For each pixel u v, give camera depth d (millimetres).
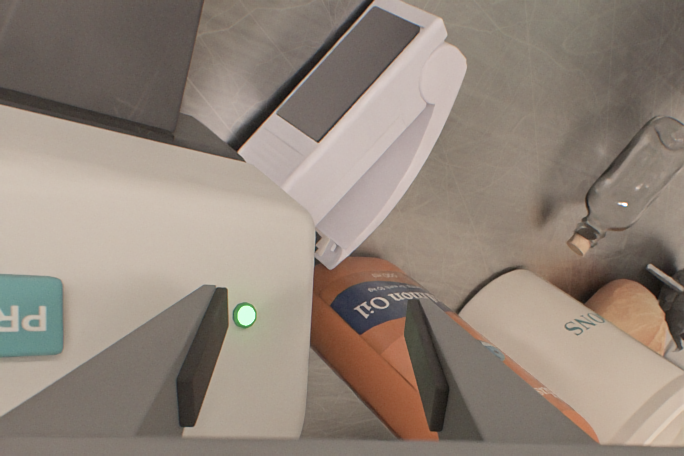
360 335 252
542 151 353
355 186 248
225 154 176
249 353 153
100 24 142
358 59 212
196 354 81
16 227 111
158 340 80
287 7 205
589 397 338
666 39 370
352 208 245
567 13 298
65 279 119
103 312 125
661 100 410
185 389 76
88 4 139
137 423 61
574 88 337
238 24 198
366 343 251
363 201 244
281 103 224
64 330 120
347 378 261
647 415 322
